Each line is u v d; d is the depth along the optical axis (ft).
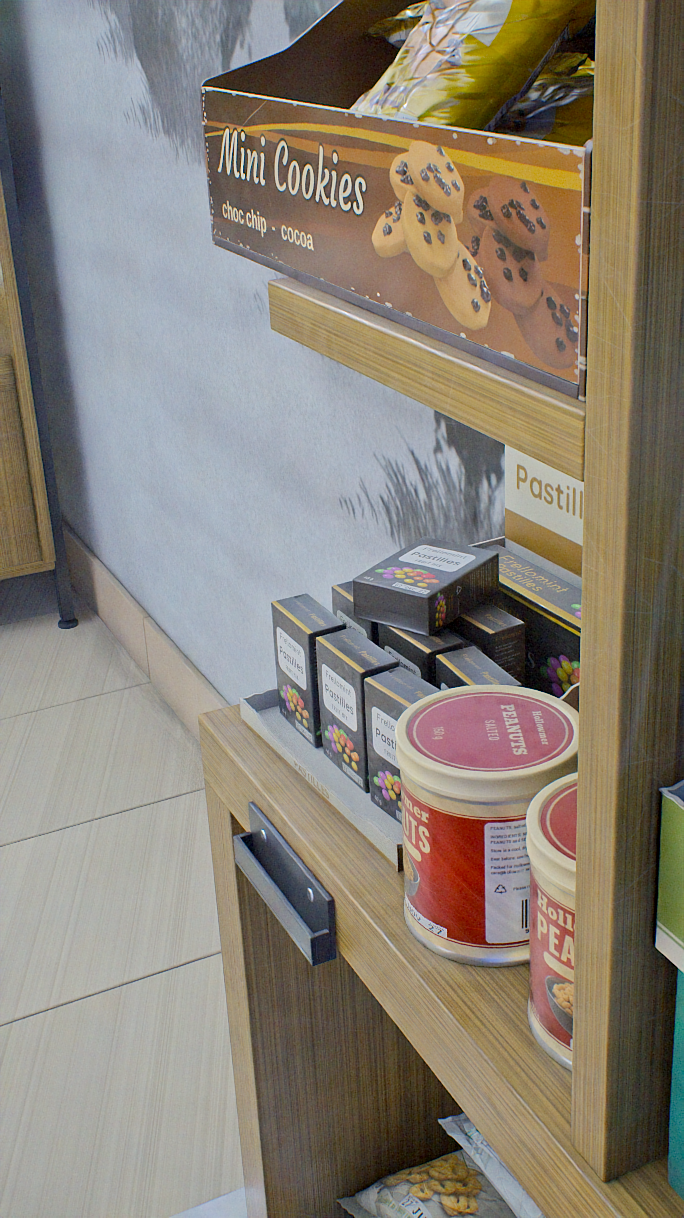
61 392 7.205
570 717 1.906
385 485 3.978
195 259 4.981
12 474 6.902
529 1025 1.793
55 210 6.532
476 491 3.510
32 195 6.854
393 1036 2.893
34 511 7.016
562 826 1.680
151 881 5.245
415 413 3.716
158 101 4.969
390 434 3.878
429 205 1.485
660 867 1.404
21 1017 4.609
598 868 1.421
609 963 1.444
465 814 1.812
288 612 2.404
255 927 2.642
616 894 1.410
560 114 1.650
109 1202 3.901
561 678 2.377
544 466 2.514
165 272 5.308
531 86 1.607
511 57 1.558
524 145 1.298
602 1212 1.550
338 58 2.092
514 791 1.787
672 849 1.378
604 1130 1.533
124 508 6.589
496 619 2.343
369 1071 2.898
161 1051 4.426
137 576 6.646
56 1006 4.651
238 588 5.344
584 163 1.220
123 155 5.454
